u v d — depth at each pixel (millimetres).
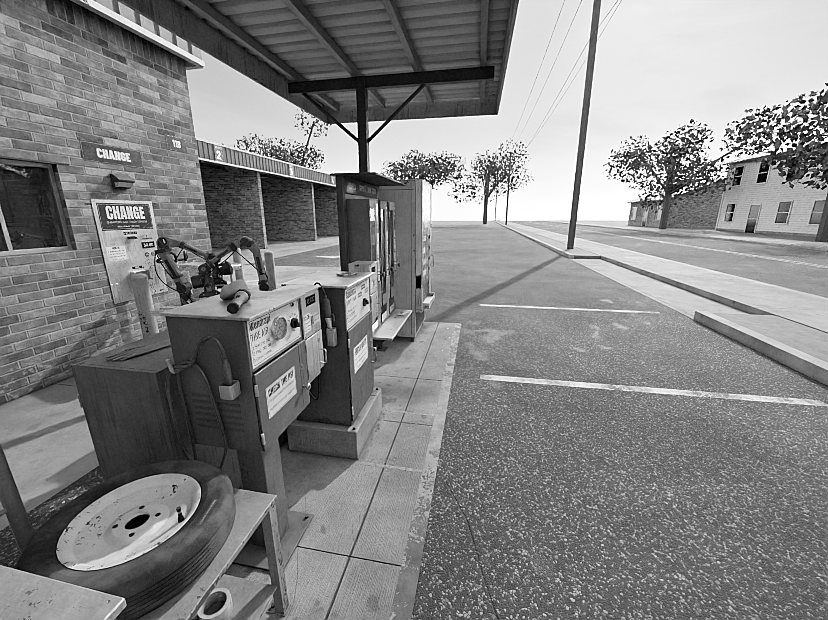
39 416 2579
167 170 4120
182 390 1217
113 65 3447
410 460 2109
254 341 1172
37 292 2935
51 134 2974
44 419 2541
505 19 2455
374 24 2535
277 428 1316
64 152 3077
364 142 3425
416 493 1857
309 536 1607
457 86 3752
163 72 3996
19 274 2810
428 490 1876
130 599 777
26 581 623
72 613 573
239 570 1450
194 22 2377
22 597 597
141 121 3769
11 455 2152
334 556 1512
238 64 2827
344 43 2796
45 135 2932
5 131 2677
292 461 2102
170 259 2037
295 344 1505
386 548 1548
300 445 2167
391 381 3115
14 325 2794
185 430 1474
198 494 1037
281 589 1257
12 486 1079
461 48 2889
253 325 1163
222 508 992
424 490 1876
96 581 778
